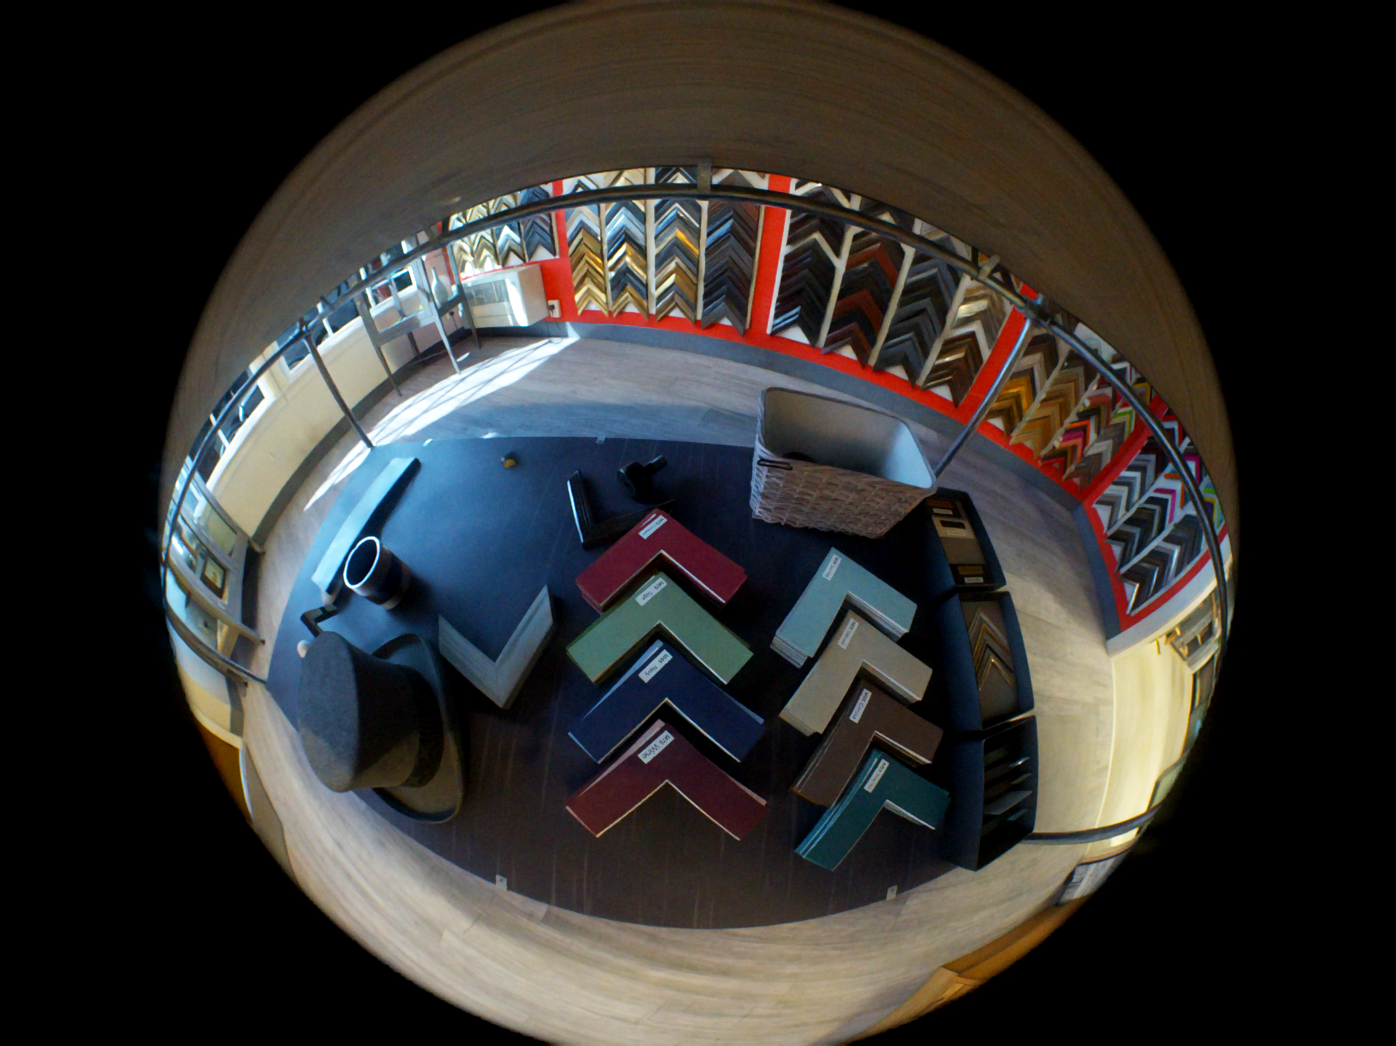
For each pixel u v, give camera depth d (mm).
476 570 483
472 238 1115
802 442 623
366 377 1192
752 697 398
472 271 1354
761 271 1071
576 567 503
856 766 304
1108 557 705
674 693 362
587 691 390
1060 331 230
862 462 630
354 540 450
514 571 489
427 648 345
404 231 209
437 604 435
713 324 1363
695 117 96
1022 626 693
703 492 610
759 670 422
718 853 263
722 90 55
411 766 215
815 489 466
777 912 196
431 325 1515
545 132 87
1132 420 456
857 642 403
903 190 168
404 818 199
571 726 328
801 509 526
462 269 1340
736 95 60
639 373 1372
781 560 530
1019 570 827
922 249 280
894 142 70
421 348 1532
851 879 219
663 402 1227
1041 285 202
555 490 598
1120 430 548
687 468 647
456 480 607
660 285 1241
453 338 1762
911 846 235
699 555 470
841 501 493
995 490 1083
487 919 196
